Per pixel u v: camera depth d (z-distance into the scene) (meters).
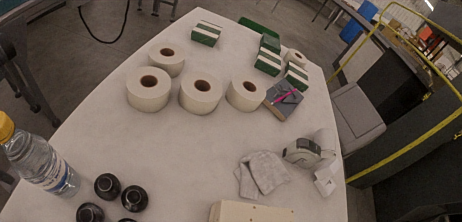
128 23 1.885
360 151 1.551
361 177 1.407
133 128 0.377
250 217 0.262
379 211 1.390
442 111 0.793
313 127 0.600
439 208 1.008
